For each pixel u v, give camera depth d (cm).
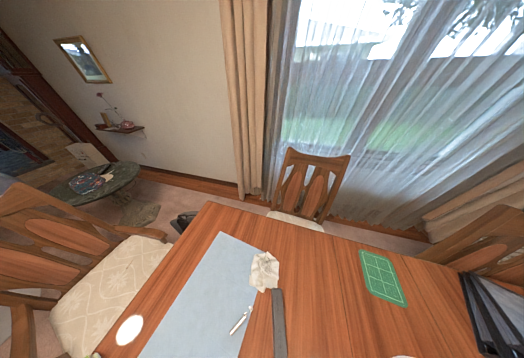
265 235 65.4
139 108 151.3
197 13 84.9
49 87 163.5
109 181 111.1
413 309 44.2
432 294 47.1
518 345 33.9
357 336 39.9
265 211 161.7
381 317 42.9
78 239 70.4
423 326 41.2
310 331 40.8
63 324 59.1
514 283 51.2
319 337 39.8
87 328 57.7
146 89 132.3
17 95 175.0
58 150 215.7
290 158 79.7
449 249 51.7
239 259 57.0
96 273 74.0
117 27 102.9
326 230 141.1
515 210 40.5
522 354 33.9
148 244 86.9
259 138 101.7
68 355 52.2
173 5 85.5
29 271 57.6
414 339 39.2
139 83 130.1
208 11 82.9
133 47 109.4
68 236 67.2
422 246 126.7
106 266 76.6
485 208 92.8
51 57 138.9
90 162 172.4
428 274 51.8
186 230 68.0
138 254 81.4
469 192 90.4
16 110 176.2
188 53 101.2
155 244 87.1
